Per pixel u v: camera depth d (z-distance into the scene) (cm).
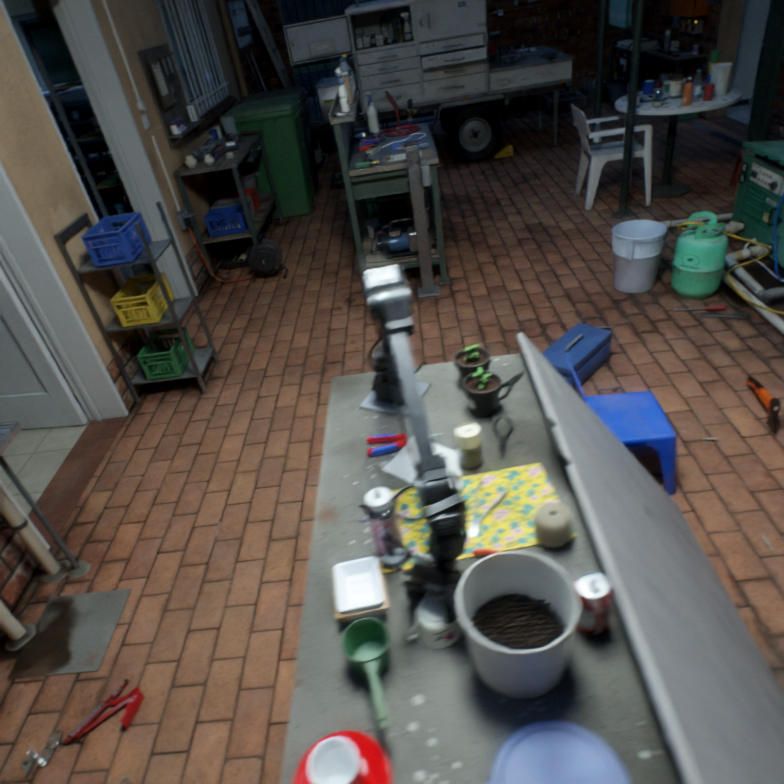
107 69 369.1
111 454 306.5
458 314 376.1
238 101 649.5
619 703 94.8
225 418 318.2
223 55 613.7
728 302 341.9
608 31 790.0
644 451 252.8
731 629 160.2
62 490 287.9
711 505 224.4
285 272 470.6
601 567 115.8
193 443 303.9
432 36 584.8
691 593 146.9
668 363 301.7
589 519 117.7
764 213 373.4
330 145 809.7
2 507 218.4
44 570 245.3
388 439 155.4
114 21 378.3
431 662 104.9
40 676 205.5
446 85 612.2
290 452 286.5
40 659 210.6
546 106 818.2
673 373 294.6
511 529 126.2
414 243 406.8
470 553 122.5
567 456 132.7
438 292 402.3
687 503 226.8
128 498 276.0
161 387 354.7
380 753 92.0
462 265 437.3
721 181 501.8
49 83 400.4
